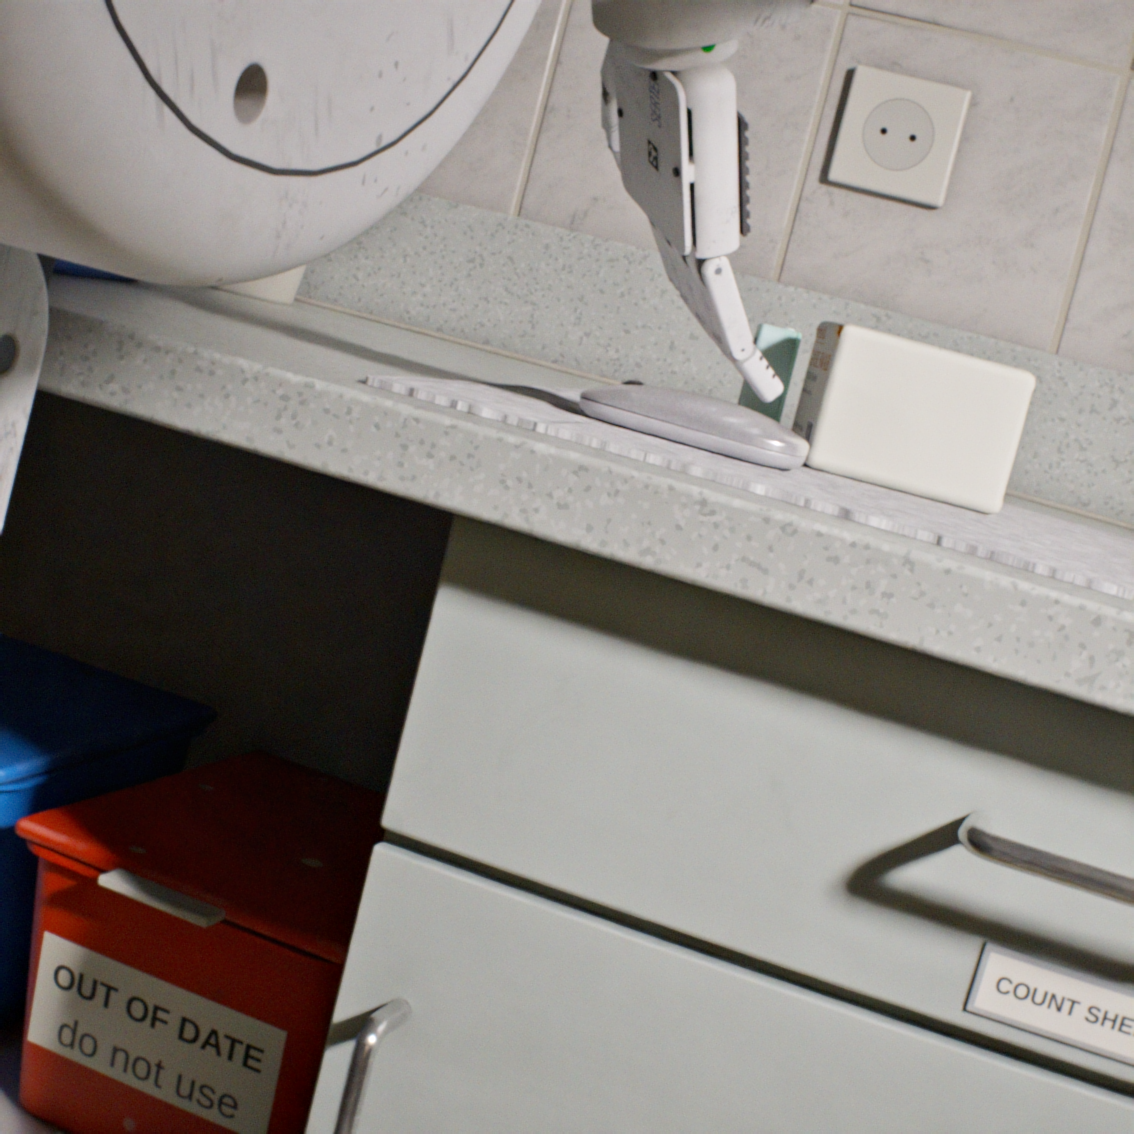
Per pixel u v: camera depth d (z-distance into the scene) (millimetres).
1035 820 789
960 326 1361
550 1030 860
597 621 841
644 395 932
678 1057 842
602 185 1434
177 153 215
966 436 987
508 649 854
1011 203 1345
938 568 755
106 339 861
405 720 872
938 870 802
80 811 1137
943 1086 807
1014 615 747
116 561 1560
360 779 1505
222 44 217
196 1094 1086
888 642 765
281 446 837
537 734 853
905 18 1360
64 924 1103
